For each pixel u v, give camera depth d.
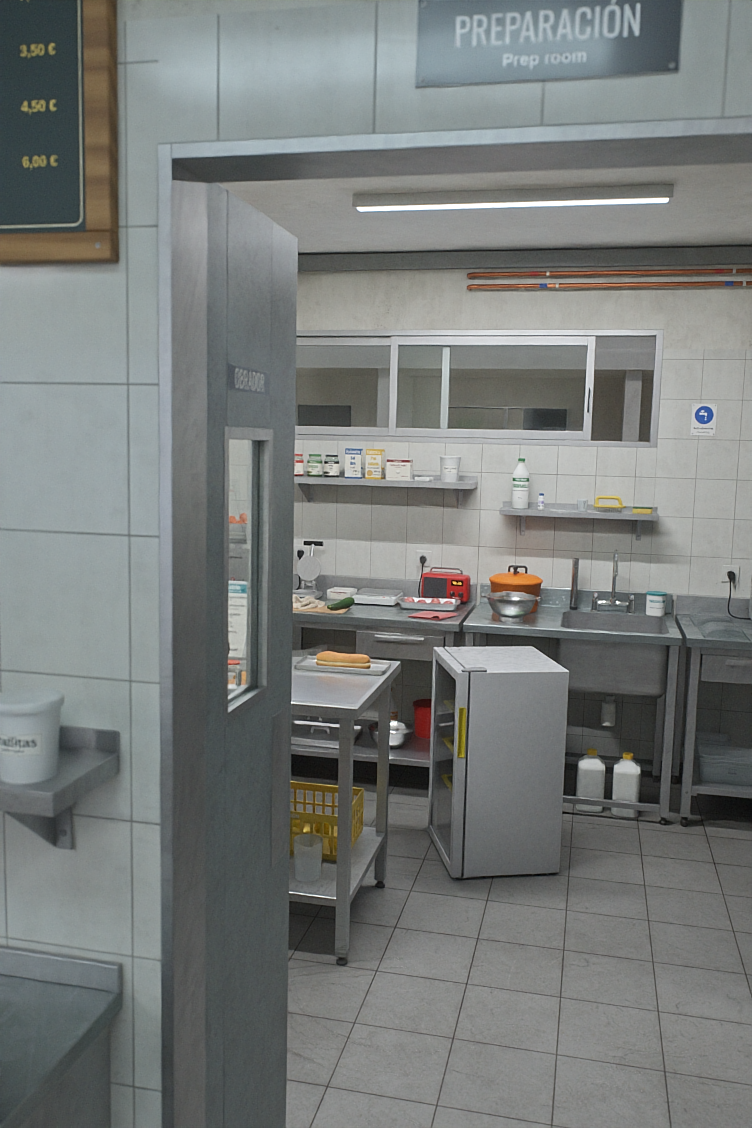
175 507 1.278
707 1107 2.565
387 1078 2.651
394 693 5.417
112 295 1.259
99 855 1.360
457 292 5.088
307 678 3.427
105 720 1.333
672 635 4.405
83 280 1.265
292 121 1.181
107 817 1.350
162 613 1.289
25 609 1.340
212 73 1.196
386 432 5.313
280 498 1.782
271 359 1.697
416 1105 2.545
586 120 1.107
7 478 1.323
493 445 5.137
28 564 1.331
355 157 1.189
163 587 1.284
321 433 5.395
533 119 1.120
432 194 3.887
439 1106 2.543
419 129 1.149
